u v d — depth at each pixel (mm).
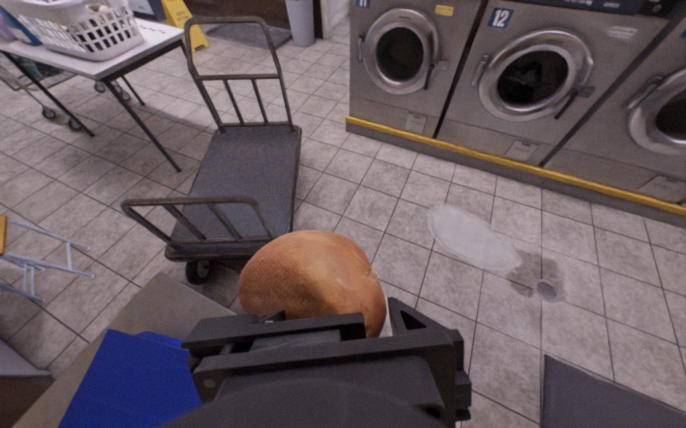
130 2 3754
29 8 1192
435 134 1987
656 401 1114
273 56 1406
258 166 1595
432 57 1470
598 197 1719
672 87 1144
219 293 1417
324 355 95
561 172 1718
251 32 3558
